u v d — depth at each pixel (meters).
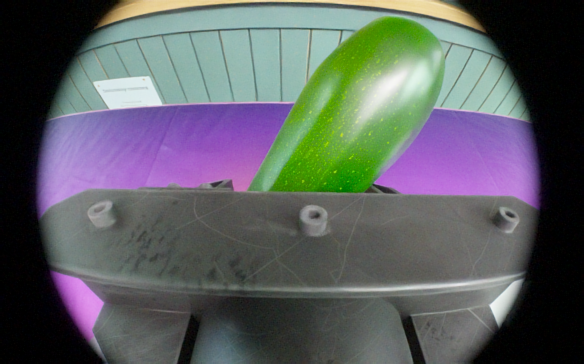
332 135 0.074
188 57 0.584
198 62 0.605
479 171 0.378
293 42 0.555
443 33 0.497
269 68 0.619
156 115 0.452
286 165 0.085
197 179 0.364
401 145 0.077
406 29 0.064
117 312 0.052
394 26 0.065
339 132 0.073
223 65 0.609
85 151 0.400
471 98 0.669
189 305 0.051
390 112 0.068
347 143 0.073
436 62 0.066
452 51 0.543
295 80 0.651
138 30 0.498
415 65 0.064
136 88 0.657
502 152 0.406
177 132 0.423
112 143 0.410
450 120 0.452
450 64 0.578
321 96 0.075
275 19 0.498
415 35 0.063
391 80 0.065
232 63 0.604
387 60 0.065
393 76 0.065
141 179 0.364
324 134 0.075
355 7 0.469
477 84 0.621
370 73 0.067
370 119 0.069
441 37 0.507
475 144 0.415
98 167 0.378
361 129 0.071
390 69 0.065
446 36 0.503
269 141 0.410
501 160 0.394
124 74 0.613
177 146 0.403
